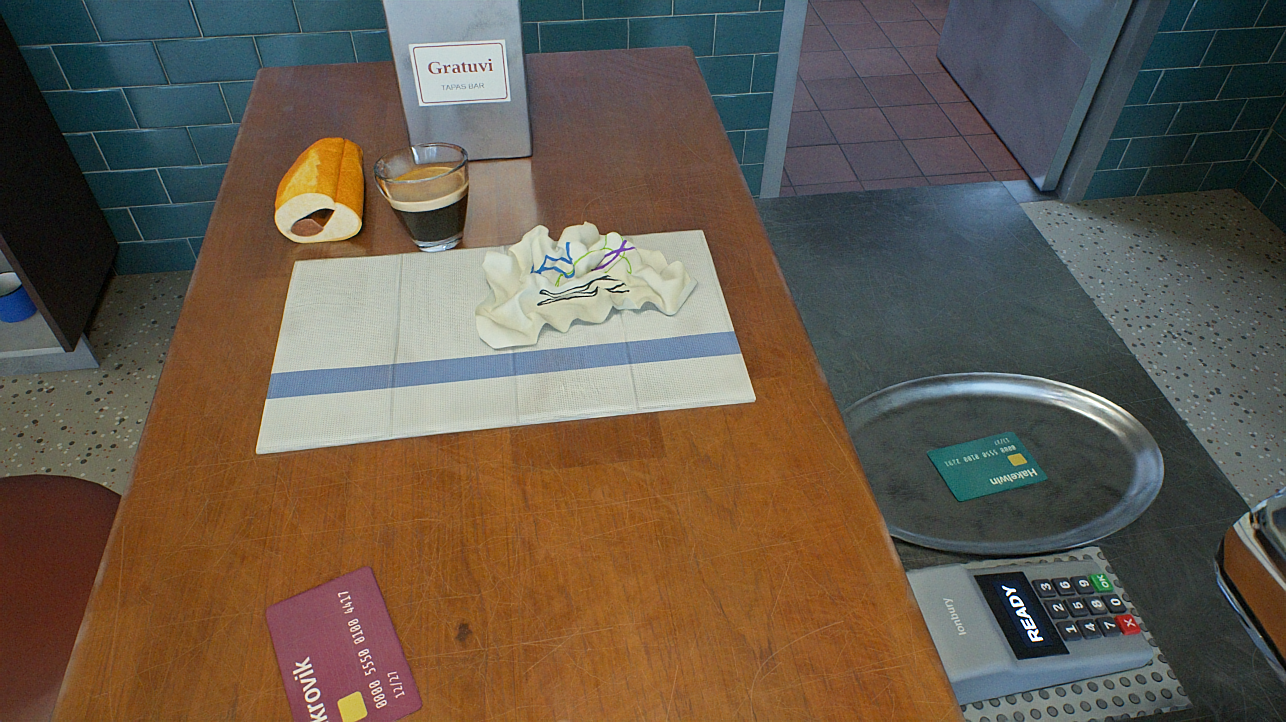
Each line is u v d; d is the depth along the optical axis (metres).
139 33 1.845
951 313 0.879
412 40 0.648
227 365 0.559
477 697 0.412
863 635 0.439
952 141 2.808
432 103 0.685
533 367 0.559
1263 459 1.919
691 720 0.407
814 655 0.431
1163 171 2.558
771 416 0.539
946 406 0.788
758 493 0.498
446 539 0.472
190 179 2.097
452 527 0.478
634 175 0.719
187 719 0.402
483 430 0.526
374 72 0.829
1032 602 0.613
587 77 0.832
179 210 2.150
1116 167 2.521
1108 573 0.671
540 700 0.412
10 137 1.762
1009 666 0.563
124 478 1.814
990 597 0.608
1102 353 0.844
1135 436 0.757
